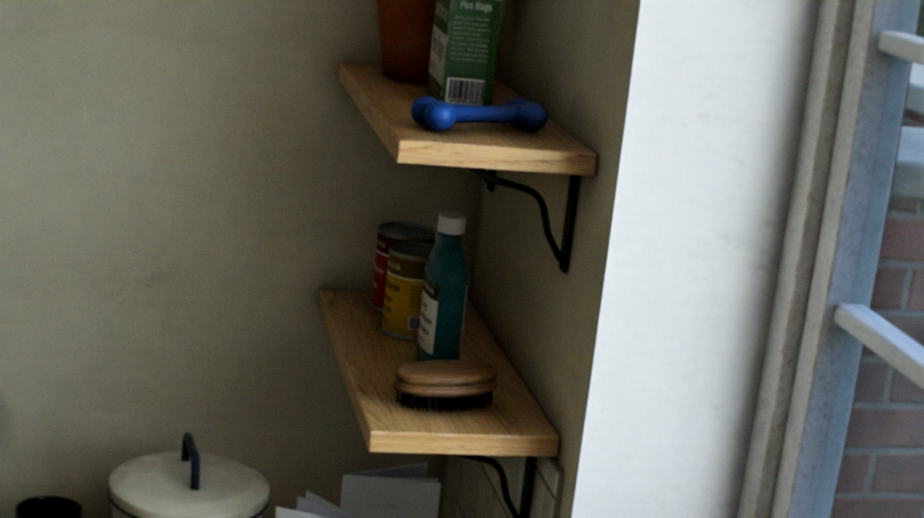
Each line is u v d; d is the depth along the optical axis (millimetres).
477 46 1747
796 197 1553
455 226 1799
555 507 1667
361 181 2099
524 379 1846
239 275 2103
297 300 2128
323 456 2199
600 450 1608
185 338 2112
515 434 1667
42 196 2021
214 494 1906
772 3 1510
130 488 1900
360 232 2119
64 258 2050
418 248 1967
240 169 2063
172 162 2043
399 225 2078
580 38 1685
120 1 1972
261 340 2134
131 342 2099
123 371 2108
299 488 2205
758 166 1555
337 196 2099
